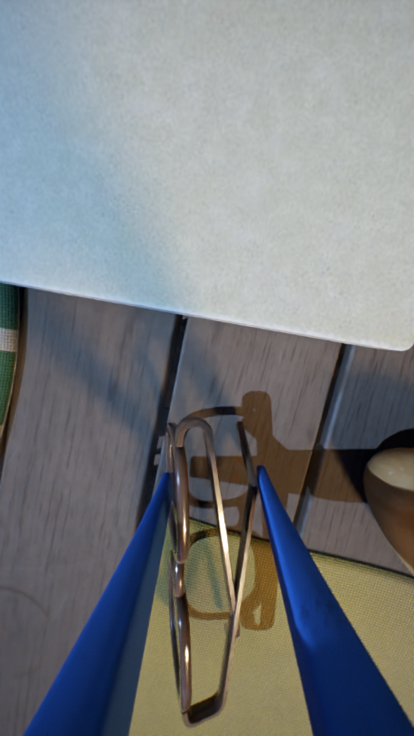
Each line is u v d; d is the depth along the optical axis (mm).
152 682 145
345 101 92
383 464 106
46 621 144
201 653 143
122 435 131
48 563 140
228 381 125
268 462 130
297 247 98
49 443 132
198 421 95
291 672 143
